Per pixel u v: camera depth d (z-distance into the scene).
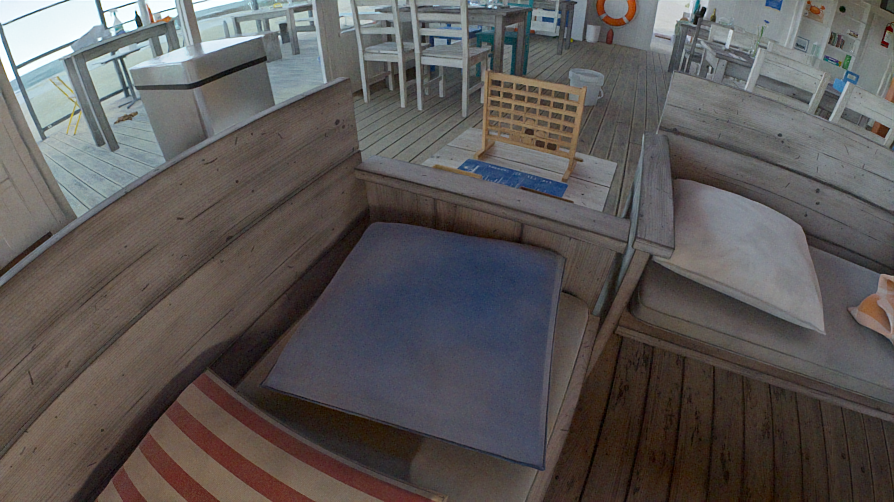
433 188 0.712
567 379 0.572
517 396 0.445
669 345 0.694
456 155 1.093
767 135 0.787
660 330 0.713
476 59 2.527
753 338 0.603
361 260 0.631
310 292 0.779
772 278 0.591
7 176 1.075
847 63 3.810
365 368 0.471
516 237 0.735
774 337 0.593
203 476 0.337
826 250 0.845
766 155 0.818
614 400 1.001
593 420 0.958
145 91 0.957
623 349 1.137
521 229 0.719
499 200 0.675
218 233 0.522
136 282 0.411
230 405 0.436
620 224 0.619
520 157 1.086
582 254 0.683
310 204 0.696
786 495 0.691
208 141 0.468
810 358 0.550
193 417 0.404
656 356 1.108
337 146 0.715
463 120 2.634
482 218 0.746
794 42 4.155
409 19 2.812
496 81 2.826
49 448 0.304
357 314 0.522
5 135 1.005
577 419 0.965
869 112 1.127
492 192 0.696
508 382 0.455
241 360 0.636
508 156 1.090
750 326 0.621
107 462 0.392
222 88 0.921
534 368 0.476
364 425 0.517
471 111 2.773
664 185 0.728
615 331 0.745
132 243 0.393
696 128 0.889
